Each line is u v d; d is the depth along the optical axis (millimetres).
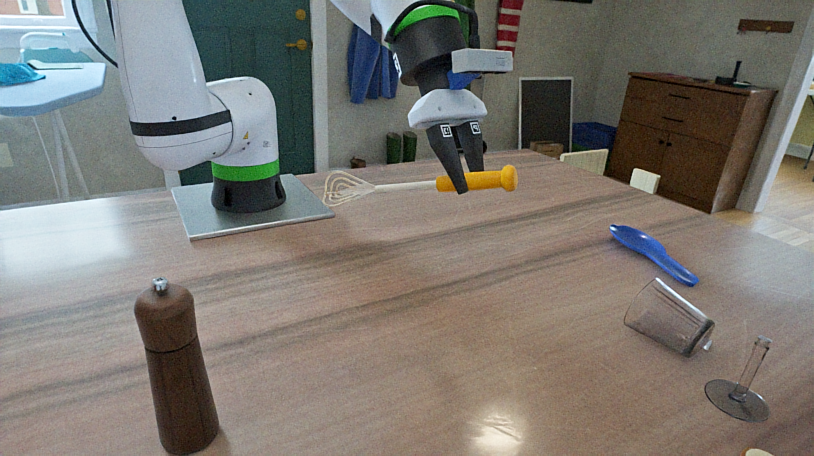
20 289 683
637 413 529
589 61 4160
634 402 544
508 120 3972
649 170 3623
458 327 660
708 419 525
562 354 617
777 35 3058
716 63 3418
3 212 922
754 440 500
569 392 554
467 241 914
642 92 3566
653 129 3540
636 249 879
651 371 595
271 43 2829
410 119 614
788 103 3061
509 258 859
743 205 3403
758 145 3271
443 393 542
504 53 593
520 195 1171
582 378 577
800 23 2939
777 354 639
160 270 755
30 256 772
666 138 3463
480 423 505
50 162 2513
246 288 721
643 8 3829
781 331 690
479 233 951
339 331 637
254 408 506
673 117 3390
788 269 878
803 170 4571
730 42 3312
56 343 582
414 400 530
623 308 726
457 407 524
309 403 517
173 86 708
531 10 3646
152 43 681
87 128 2536
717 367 608
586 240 948
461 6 561
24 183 2491
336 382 549
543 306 720
